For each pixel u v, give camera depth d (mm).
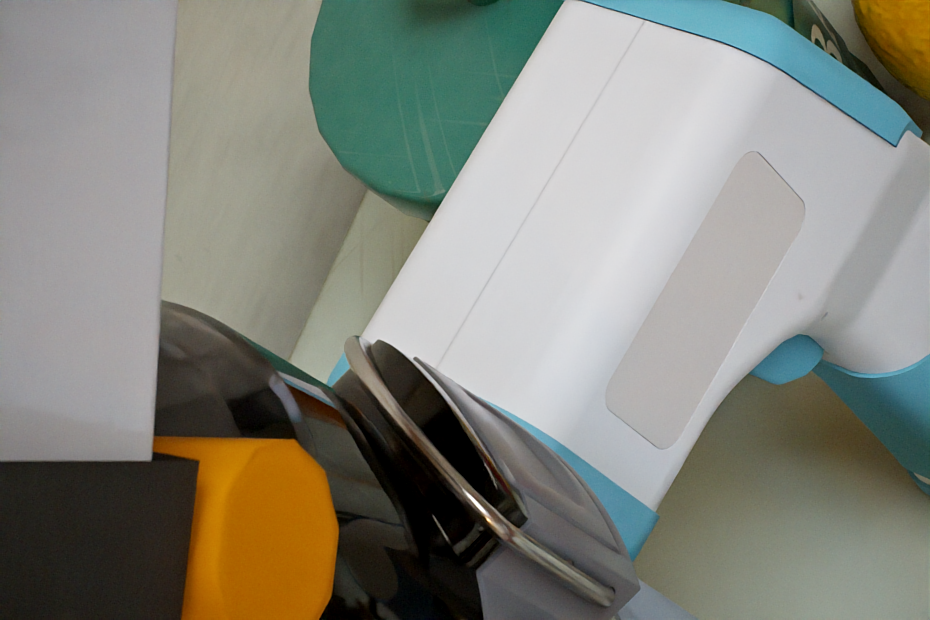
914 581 428
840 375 376
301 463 86
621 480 310
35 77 67
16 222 66
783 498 454
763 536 452
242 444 84
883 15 436
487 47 415
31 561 65
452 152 411
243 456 83
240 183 547
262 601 83
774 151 310
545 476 213
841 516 444
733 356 319
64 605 68
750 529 455
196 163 535
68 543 68
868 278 348
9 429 67
